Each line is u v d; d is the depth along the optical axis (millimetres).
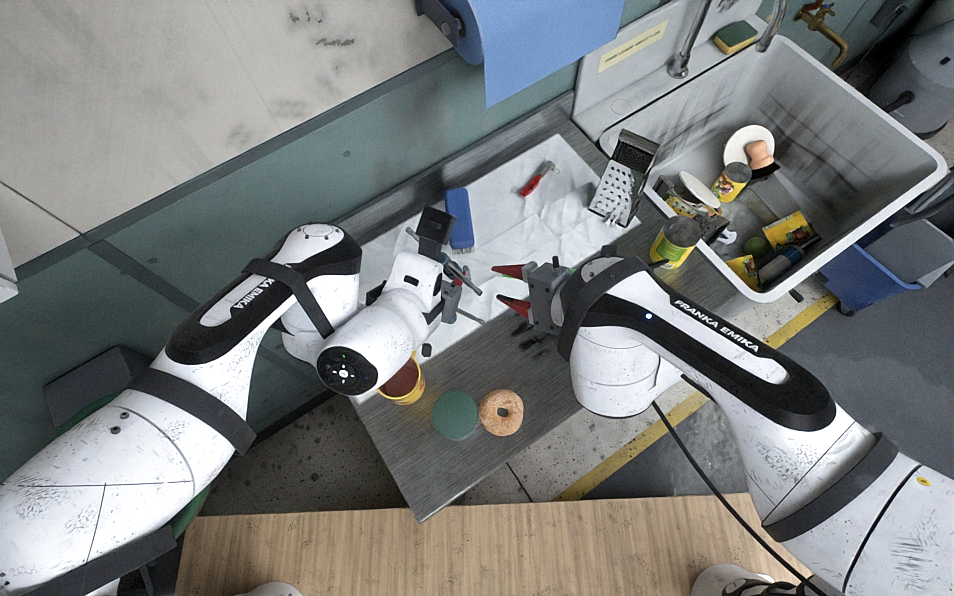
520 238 1129
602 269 490
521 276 706
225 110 726
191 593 933
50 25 534
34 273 752
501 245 1123
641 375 509
